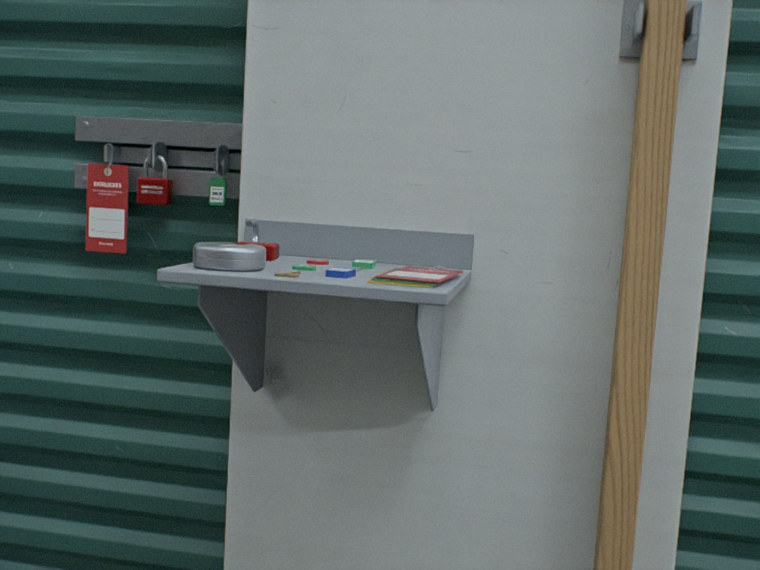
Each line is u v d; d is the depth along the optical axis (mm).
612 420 948
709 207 956
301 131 1033
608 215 977
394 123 1011
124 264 1270
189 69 1207
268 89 1035
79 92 1258
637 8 912
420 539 1054
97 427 1300
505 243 1001
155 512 1282
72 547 1314
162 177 1206
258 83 1037
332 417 1060
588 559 1018
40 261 1295
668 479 992
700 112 948
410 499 1052
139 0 1218
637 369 938
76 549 1313
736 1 1082
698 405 1123
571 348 999
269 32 1029
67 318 1295
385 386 1044
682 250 965
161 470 1292
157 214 1253
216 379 1261
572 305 994
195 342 1245
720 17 935
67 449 1299
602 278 984
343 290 794
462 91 993
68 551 1316
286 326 1060
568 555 1022
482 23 982
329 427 1062
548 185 986
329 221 1037
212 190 1193
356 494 1064
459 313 1019
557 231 989
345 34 1012
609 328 988
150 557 1291
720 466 1125
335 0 1010
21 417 1323
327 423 1062
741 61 1088
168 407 1262
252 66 1036
